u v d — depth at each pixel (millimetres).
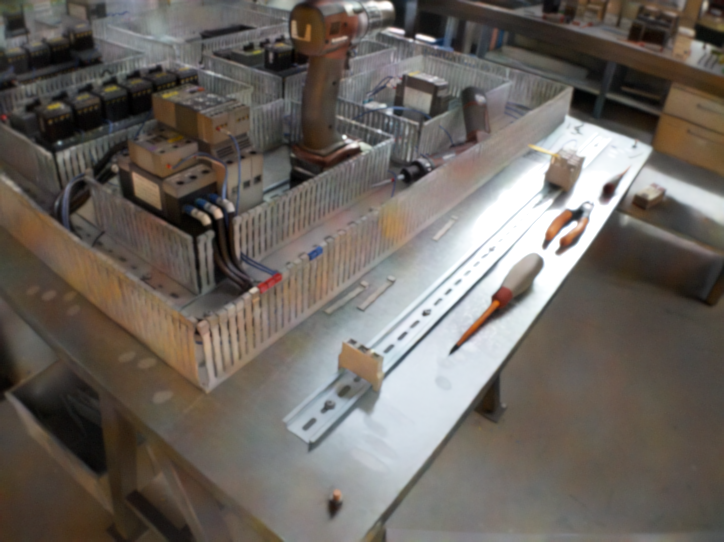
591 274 2263
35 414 1408
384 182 805
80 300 576
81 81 1013
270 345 551
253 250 668
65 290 587
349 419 487
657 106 3701
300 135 900
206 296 598
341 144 726
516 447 1534
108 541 1203
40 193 741
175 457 452
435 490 1405
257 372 521
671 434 1602
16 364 1596
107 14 1421
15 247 640
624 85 4035
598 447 1550
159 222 566
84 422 1457
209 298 596
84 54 989
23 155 739
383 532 1300
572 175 873
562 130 1117
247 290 597
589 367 1817
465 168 788
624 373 1806
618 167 994
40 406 1414
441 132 917
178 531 954
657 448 1556
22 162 753
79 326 545
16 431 1407
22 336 1692
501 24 2180
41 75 940
